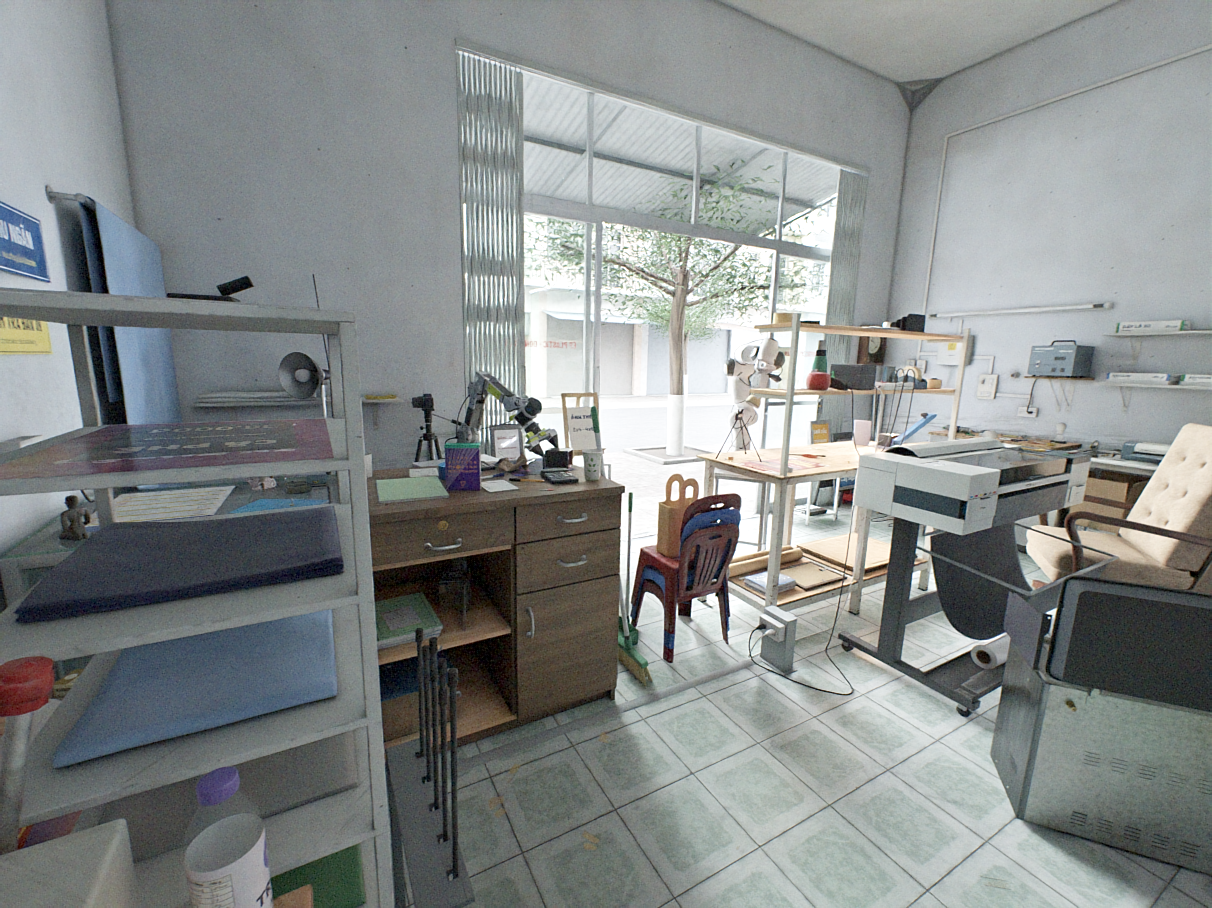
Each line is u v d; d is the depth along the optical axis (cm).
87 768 56.2
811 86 407.1
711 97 364.8
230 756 58.3
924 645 255.3
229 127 241.7
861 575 281.0
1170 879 140.3
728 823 154.4
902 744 188.2
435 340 302.3
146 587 59.5
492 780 168.3
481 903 130.3
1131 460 325.7
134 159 228.0
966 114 430.4
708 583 240.9
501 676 196.5
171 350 236.6
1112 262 359.1
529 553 177.3
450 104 285.1
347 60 259.2
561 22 306.5
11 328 127.2
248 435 73.9
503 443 307.6
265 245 255.8
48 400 143.3
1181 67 325.0
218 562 66.4
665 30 339.4
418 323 296.2
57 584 57.7
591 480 196.6
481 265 308.9
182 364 247.9
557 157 450.1
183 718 61.1
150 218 233.7
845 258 459.0
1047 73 382.6
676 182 492.2
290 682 68.8
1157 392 344.4
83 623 54.2
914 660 242.1
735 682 222.5
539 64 302.8
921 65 425.5
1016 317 410.0
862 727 196.6
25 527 127.3
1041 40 384.3
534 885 135.0
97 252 170.7
